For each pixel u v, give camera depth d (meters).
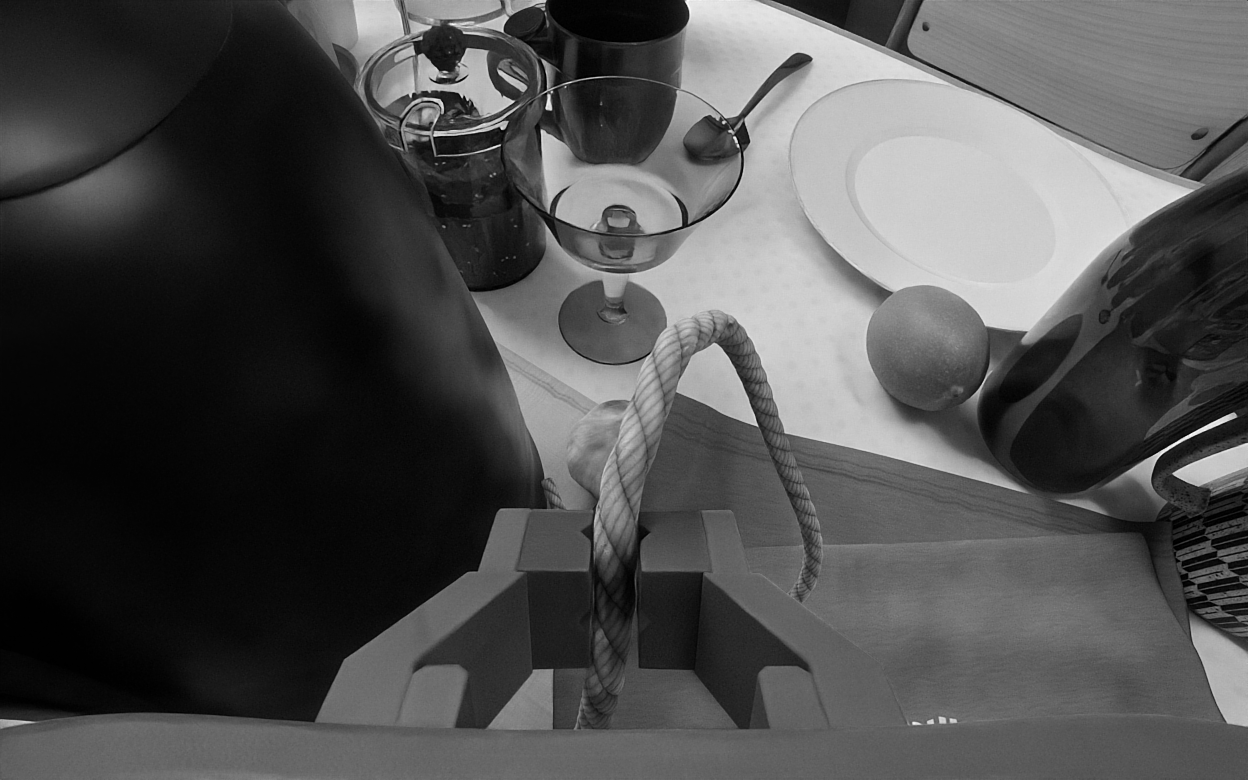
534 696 0.278
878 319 0.343
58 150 0.090
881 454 0.348
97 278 0.093
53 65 0.092
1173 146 0.628
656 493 0.296
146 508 0.116
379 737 0.052
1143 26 0.597
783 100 0.496
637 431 0.094
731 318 0.127
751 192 0.442
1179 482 0.309
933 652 0.286
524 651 0.088
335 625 0.176
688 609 0.087
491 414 0.212
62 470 0.103
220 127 0.105
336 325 0.131
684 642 0.090
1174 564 0.308
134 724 0.051
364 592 0.176
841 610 0.292
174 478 0.116
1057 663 0.287
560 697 0.276
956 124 0.481
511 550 0.088
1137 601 0.306
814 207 0.411
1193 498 0.303
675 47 0.369
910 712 0.280
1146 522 0.326
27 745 0.050
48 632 0.131
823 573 0.300
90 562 0.117
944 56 0.692
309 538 0.149
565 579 0.085
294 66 0.122
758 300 0.395
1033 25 0.631
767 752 0.051
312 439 0.135
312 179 0.122
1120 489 0.347
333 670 0.192
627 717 0.274
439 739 0.052
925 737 0.052
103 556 0.118
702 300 0.392
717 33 0.538
